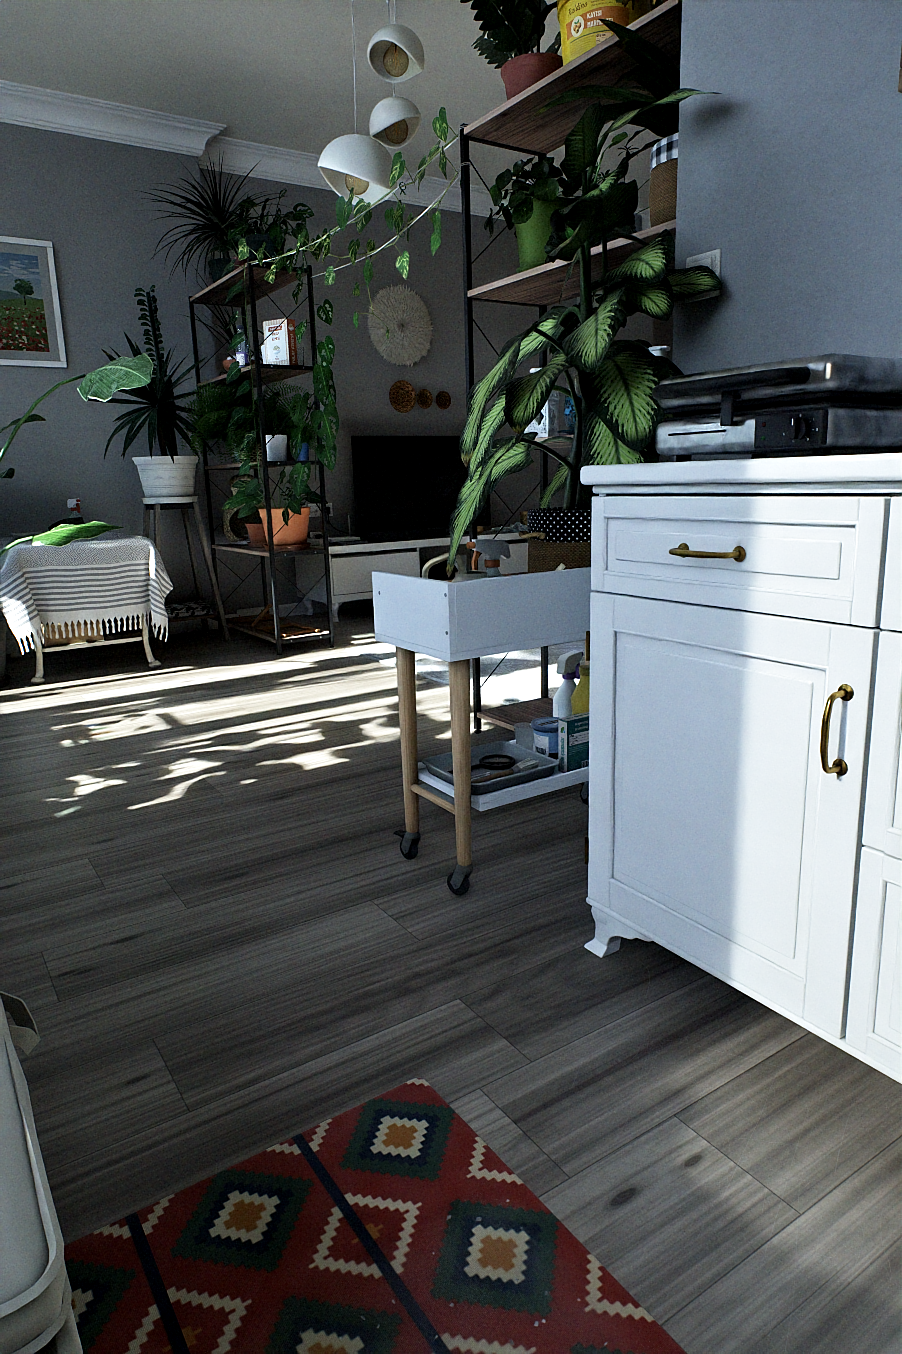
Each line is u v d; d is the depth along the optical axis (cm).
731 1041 127.8
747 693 116.4
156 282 458.0
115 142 436.2
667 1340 83.6
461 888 173.4
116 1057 128.3
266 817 218.7
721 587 117.2
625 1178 103.5
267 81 404.6
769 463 106.4
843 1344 83.2
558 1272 91.0
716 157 157.4
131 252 448.9
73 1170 107.2
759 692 114.7
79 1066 126.5
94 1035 133.6
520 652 408.5
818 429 109.4
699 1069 122.0
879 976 106.5
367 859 192.7
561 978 145.0
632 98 194.6
